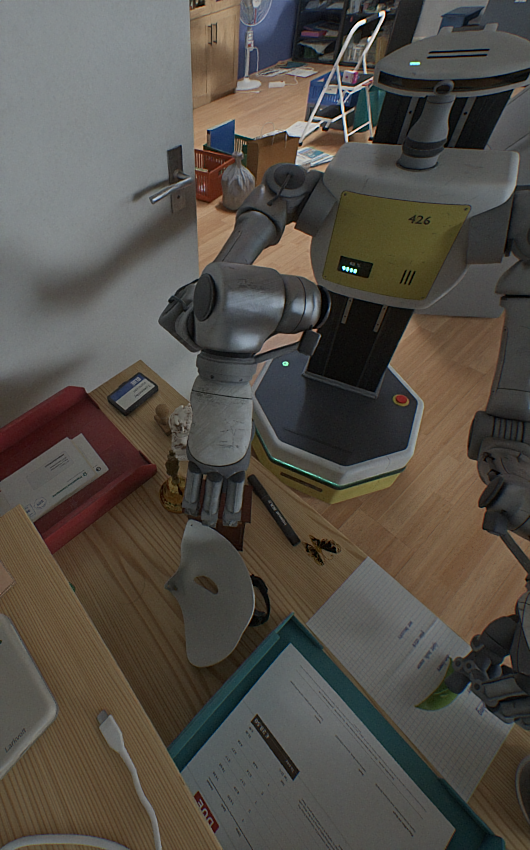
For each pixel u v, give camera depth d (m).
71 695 0.347
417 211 0.748
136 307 1.117
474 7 3.916
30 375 1.013
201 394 0.440
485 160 0.741
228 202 2.762
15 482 0.787
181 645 0.584
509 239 0.710
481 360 1.717
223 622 0.569
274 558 0.646
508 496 0.516
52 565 0.421
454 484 1.388
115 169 0.846
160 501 0.728
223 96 4.503
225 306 0.394
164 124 0.859
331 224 0.862
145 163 0.883
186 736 0.472
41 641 0.377
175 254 1.097
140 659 0.579
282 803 0.469
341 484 1.251
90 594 0.644
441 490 1.380
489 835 0.437
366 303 1.141
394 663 0.542
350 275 0.904
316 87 3.548
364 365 1.294
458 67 0.598
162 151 0.893
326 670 0.543
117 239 0.950
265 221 0.825
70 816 0.301
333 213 0.844
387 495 1.392
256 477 0.741
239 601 0.552
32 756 0.325
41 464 0.807
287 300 0.416
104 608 0.628
